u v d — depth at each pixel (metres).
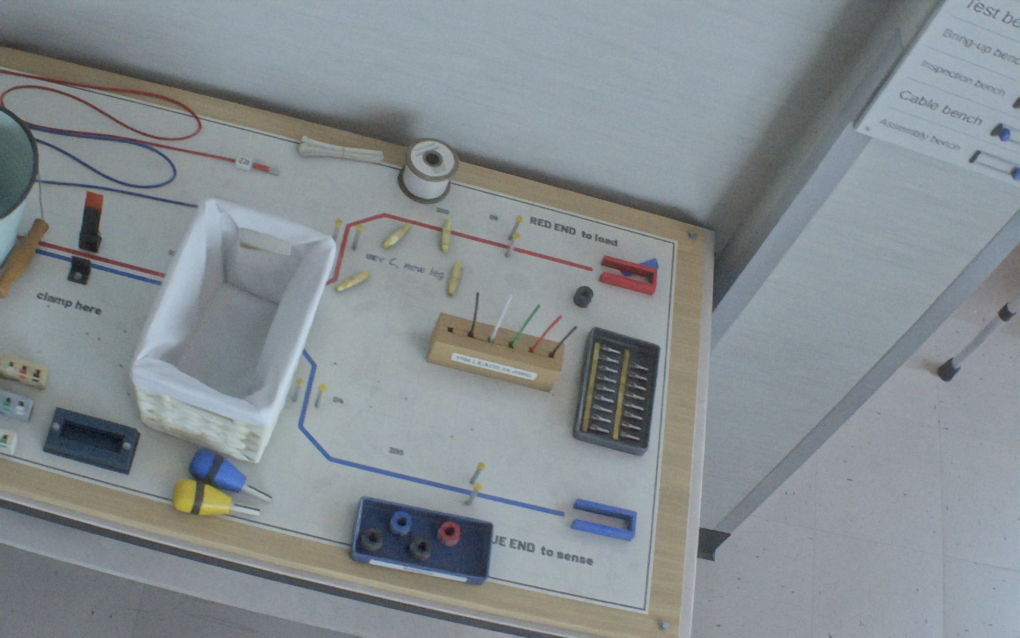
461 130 1.716
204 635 2.148
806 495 2.599
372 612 2.022
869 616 2.491
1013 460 2.785
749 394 1.987
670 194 1.768
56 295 1.473
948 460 2.737
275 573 1.397
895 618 2.503
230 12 1.583
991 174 1.492
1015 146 1.446
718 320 1.834
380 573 1.406
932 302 1.735
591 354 1.618
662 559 1.501
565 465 1.533
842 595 2.501
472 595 1.420
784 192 1.643
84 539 1.955
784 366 1.911
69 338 1.450
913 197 1.566
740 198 1.755
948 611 2.541
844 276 1.715
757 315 1.815
